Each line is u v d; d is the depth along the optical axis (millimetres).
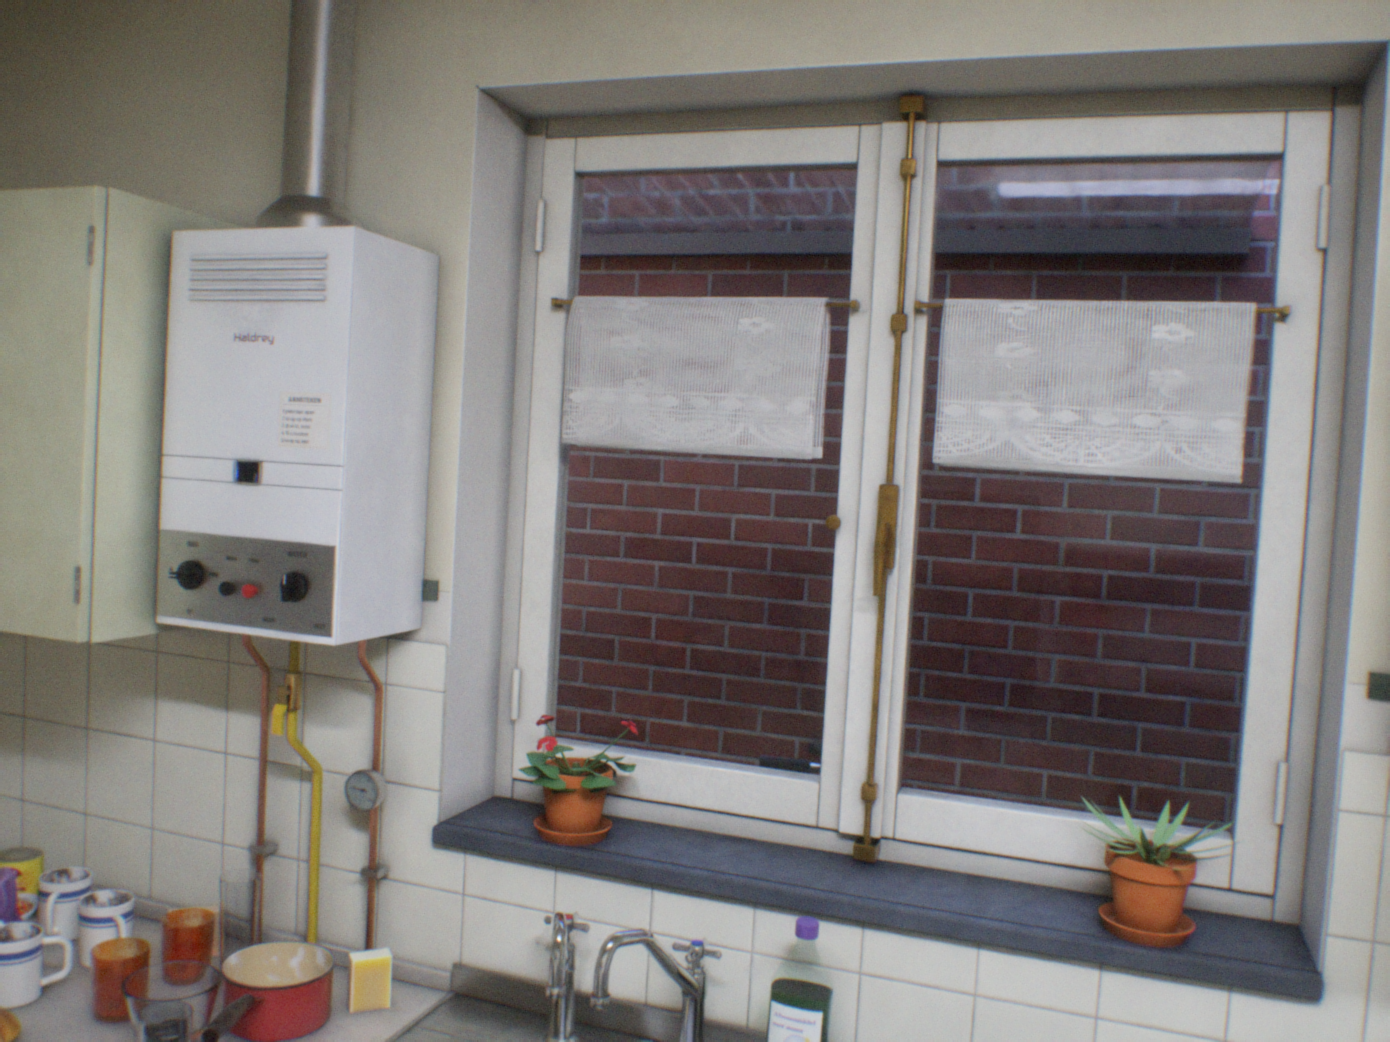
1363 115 1457
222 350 1624
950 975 1508
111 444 1602
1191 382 1500
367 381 1601
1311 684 1511
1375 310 1338
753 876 1607
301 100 1652
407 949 1784
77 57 1987
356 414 1582
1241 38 1379
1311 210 1491
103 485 1594
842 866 1668
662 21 1626
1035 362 1562
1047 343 1608
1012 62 1490
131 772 1962
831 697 1716
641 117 1810
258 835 1837
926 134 1655
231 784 1890
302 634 1587
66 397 1571
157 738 1941
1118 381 1579
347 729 1812
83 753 1997
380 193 1784
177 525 1656
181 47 1910
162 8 1922
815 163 1711
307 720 1837
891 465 1655
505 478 1884
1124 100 1575
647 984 1651
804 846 1744
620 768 1743
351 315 1559
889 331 1666
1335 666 1418
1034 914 1517
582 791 1688
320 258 1566
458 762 1802
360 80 1793
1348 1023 1352
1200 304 1522
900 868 1672
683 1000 1544
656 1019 1638
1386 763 1335
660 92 1701
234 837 1891
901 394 1662
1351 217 1485
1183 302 1524
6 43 2043
